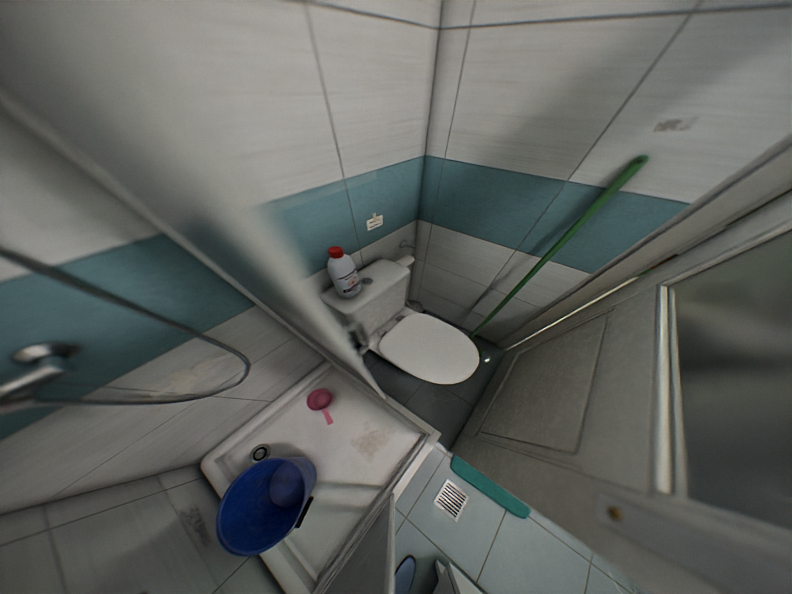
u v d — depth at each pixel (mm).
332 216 619
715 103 382
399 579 773
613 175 524
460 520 888
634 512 275
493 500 931
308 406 1044
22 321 317
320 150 477
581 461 408
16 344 328
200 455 907
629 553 257
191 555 627
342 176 560
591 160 525
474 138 627
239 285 468
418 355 949
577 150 526
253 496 814
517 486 492
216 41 288
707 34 342
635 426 356
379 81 477
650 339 454
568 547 841
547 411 597
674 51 367
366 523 798
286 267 101
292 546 788
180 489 780
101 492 619
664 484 280
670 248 563
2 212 254
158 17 249
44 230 282
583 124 488
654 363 410
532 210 687
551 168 580
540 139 548
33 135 239
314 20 343
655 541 241
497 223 789
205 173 60
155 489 724
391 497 805
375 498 880
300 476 924
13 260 247
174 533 647
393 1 403
